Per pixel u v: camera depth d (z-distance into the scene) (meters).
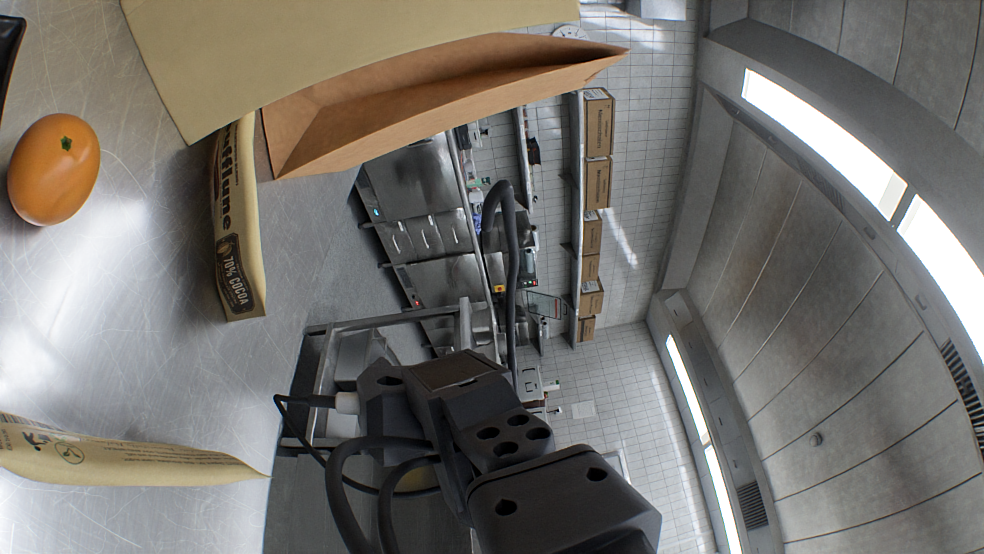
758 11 1.598
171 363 0.155
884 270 1.169
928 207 0.682
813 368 1.879
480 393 0.107
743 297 2.827
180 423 0.151
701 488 3.272
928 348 0.829
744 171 2.479
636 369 4.520
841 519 1.292
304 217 0.349
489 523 0.059
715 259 3.264
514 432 0.092
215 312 0.204
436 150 2.191
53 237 0.080
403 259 2.894
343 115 0.297
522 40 0.265
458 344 1.518
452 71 0.303
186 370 0.167
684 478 3.413
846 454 1.415
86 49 0.078
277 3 0.138
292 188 0.329
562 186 3.276
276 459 1.228
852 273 1.452
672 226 3.660
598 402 4.318
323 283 2.016
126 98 0.119
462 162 2.508
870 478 1.128
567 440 4.058
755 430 2.651
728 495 2.671
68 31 0.060
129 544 0.081
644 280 4.368
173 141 0.167
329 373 1.555
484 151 2.962
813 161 1.434
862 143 1.013
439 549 0.942
